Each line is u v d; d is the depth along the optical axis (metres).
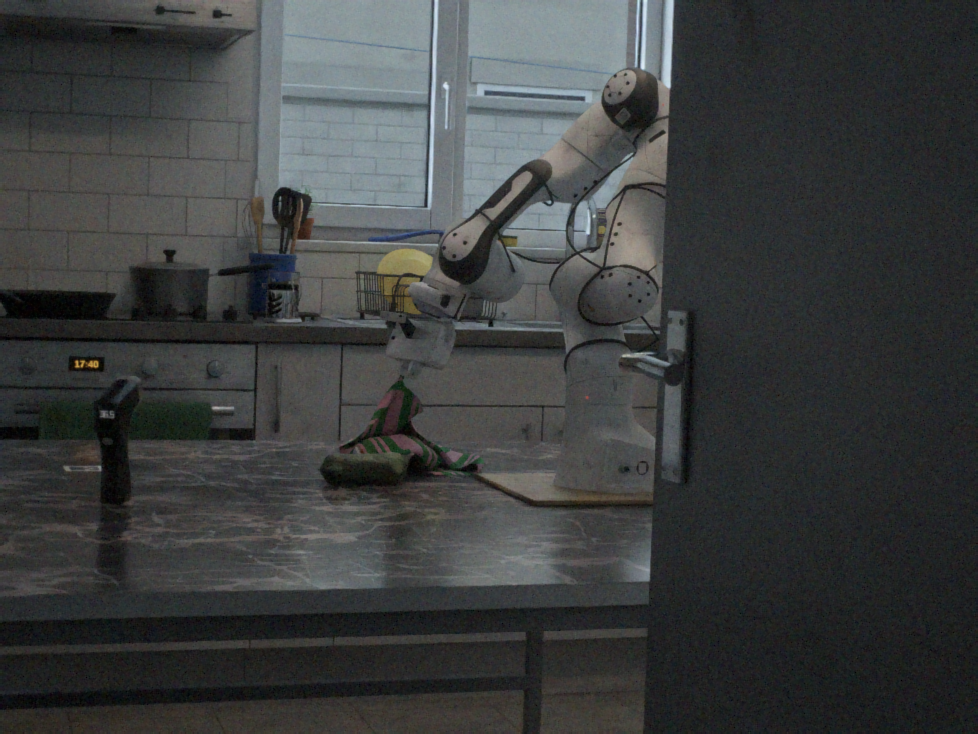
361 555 2.277
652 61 5.105
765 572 1.398
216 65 4.615
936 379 1.156
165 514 2.558
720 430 1.485
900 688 1.194
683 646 1.554
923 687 1.165
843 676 1.271
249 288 4.566
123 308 4.593
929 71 1.170
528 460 3.378
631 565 2.272
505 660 4.397
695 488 1.534
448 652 4.354
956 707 1.126
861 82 1.259
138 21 4.100
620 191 2.938
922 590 1.168
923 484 1.169
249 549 2.292
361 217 4.878
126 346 4.020
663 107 2.986
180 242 4.622
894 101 1.214
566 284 2.957
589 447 2.913
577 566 2.251
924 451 1.169
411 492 2.880
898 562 1.199
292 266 4.562
